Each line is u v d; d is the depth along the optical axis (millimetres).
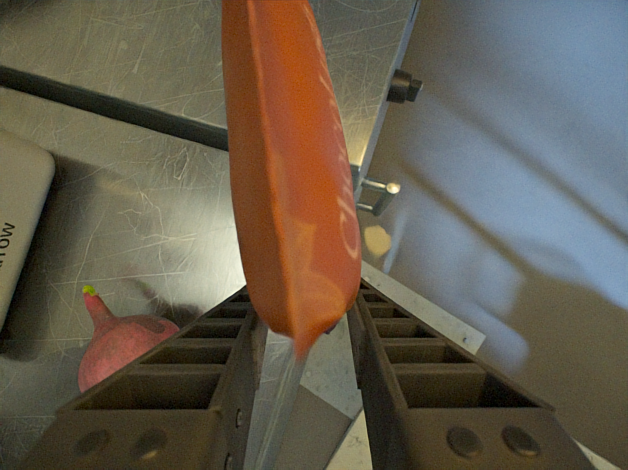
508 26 1168
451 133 1165
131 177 291
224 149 377
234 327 80
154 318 244
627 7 1133
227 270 278
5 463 287
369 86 286
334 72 290
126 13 312
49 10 321
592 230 1102
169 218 286
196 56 303
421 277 1145
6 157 234
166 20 308
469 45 1177
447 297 1133
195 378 62
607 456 1058
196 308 279
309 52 53
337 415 1145
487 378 62
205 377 62
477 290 1125
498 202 1136
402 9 287
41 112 304
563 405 1079
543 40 1153
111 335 221
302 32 53
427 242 1150
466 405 66
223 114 297
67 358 287
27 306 294
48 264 294
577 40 1142
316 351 1152
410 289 1146
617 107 1117
